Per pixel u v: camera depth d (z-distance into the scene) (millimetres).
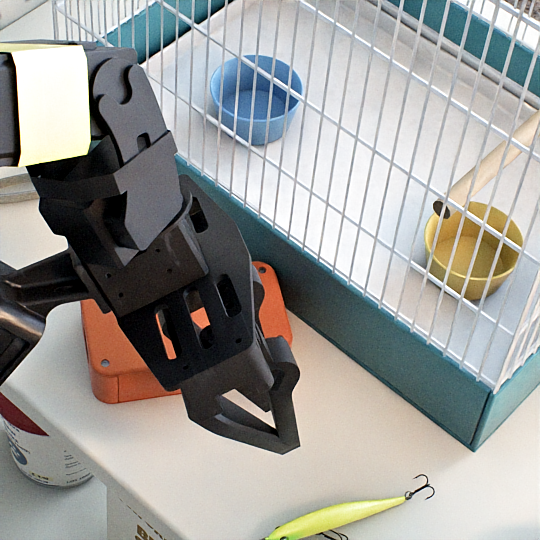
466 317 820
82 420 770
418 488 750
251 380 573
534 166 897
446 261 840
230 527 736
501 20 992
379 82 934
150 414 775
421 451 772
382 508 742
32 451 1016
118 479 750
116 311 613
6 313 592
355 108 918
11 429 1007
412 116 917
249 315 580
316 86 928
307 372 799
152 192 568
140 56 912
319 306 796
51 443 1000
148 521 753
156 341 592
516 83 913
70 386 783
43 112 498
